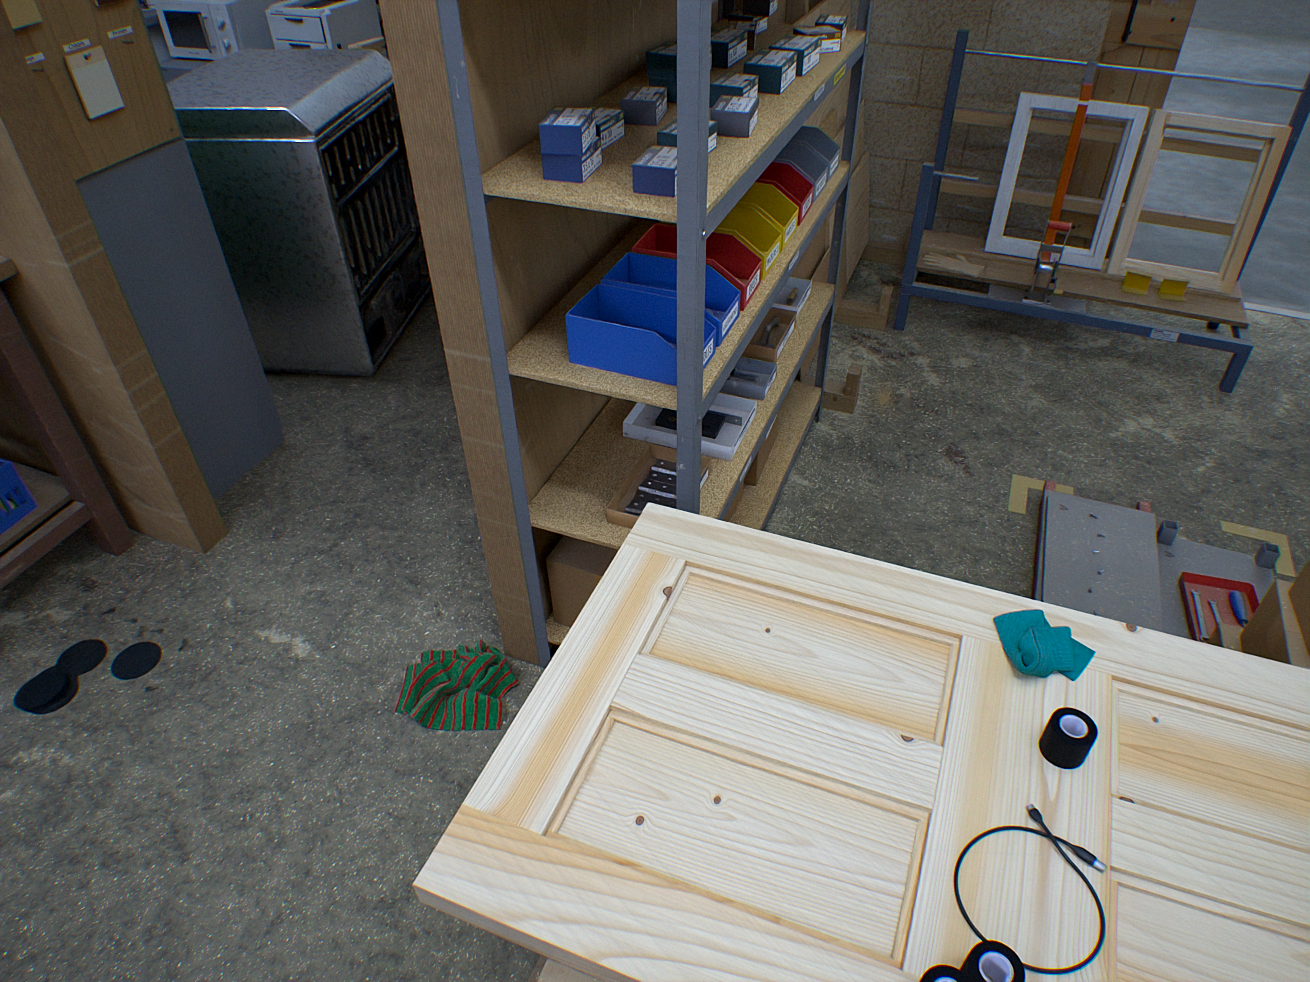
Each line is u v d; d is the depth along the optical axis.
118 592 2.351
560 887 0.933
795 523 2.550
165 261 2.284
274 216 2.767
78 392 2.189
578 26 1.586
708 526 1.376
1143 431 2.889
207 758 1.950
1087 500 2.493
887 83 3.475
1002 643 1.185
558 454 1.961
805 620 1.245
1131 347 3.308
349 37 3.905
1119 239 3.222
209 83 2.786
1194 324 3.447
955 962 0.867
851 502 2.620
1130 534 2.351
